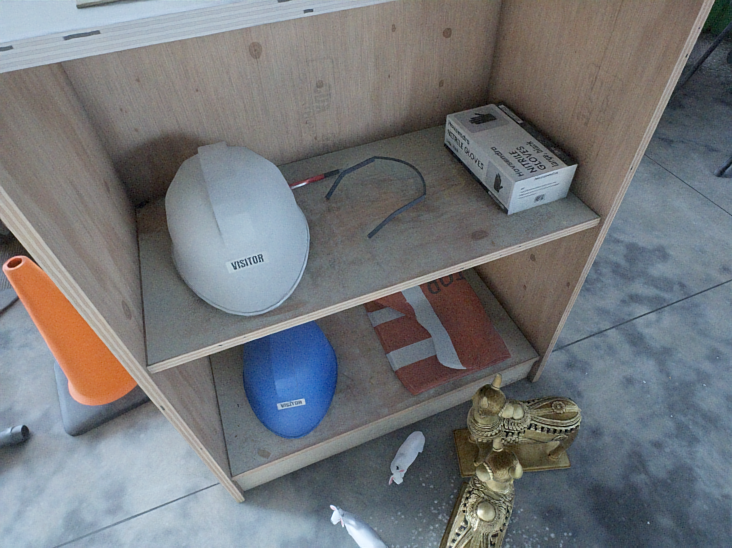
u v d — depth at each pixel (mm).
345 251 769
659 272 1453
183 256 703
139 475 1092
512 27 871
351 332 1202
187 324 680
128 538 1002
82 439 1157
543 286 1032
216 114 825
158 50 722
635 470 1057
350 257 759
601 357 1257
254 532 1001
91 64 702
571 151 822
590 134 768
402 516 1011
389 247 771
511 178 769
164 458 1117
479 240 774
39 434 1170
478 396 884
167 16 328
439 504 1025
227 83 795
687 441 1096
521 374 1199
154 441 1147
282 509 1030
